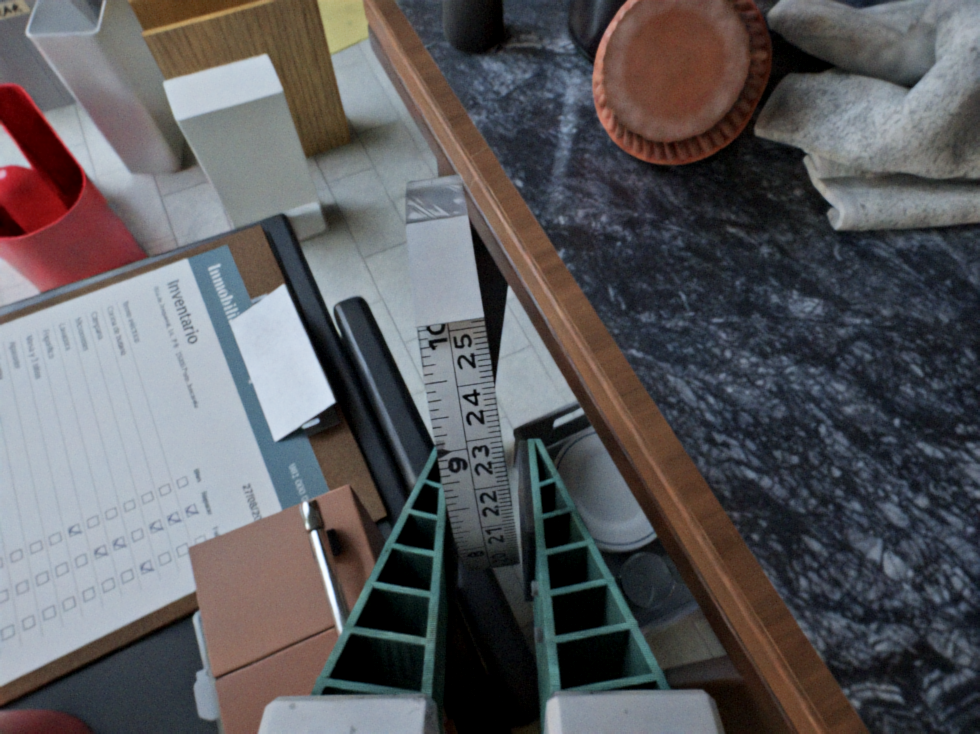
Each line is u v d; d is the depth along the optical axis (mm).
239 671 218
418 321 110
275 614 226
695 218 294
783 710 224
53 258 969
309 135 1258
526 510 135
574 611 119
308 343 383
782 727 228
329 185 1269
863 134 280
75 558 342
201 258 430
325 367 401
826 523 232
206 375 392
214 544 236
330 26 1472
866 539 230
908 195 288
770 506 234
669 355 261
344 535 239
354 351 399
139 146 1205
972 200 287
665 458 242
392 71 369
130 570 340
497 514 121
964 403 255
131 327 405
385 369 392
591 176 303
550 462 145
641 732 90
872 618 218
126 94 1101
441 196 129
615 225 291
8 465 364
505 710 317
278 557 235
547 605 112
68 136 1308
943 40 277
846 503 235
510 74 333
